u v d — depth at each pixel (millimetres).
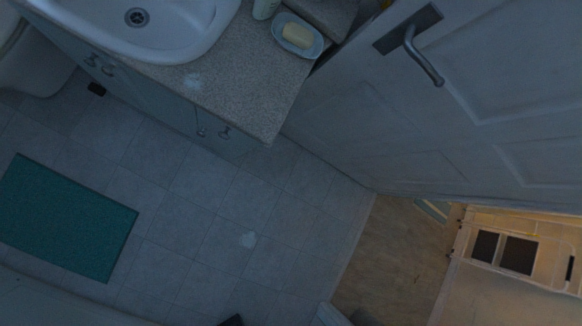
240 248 1244
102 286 985
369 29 413
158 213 1097
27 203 867
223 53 419
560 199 552
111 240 1002
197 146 1171
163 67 380
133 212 1044
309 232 1394
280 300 1324
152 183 1089
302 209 1378
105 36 334
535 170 510
